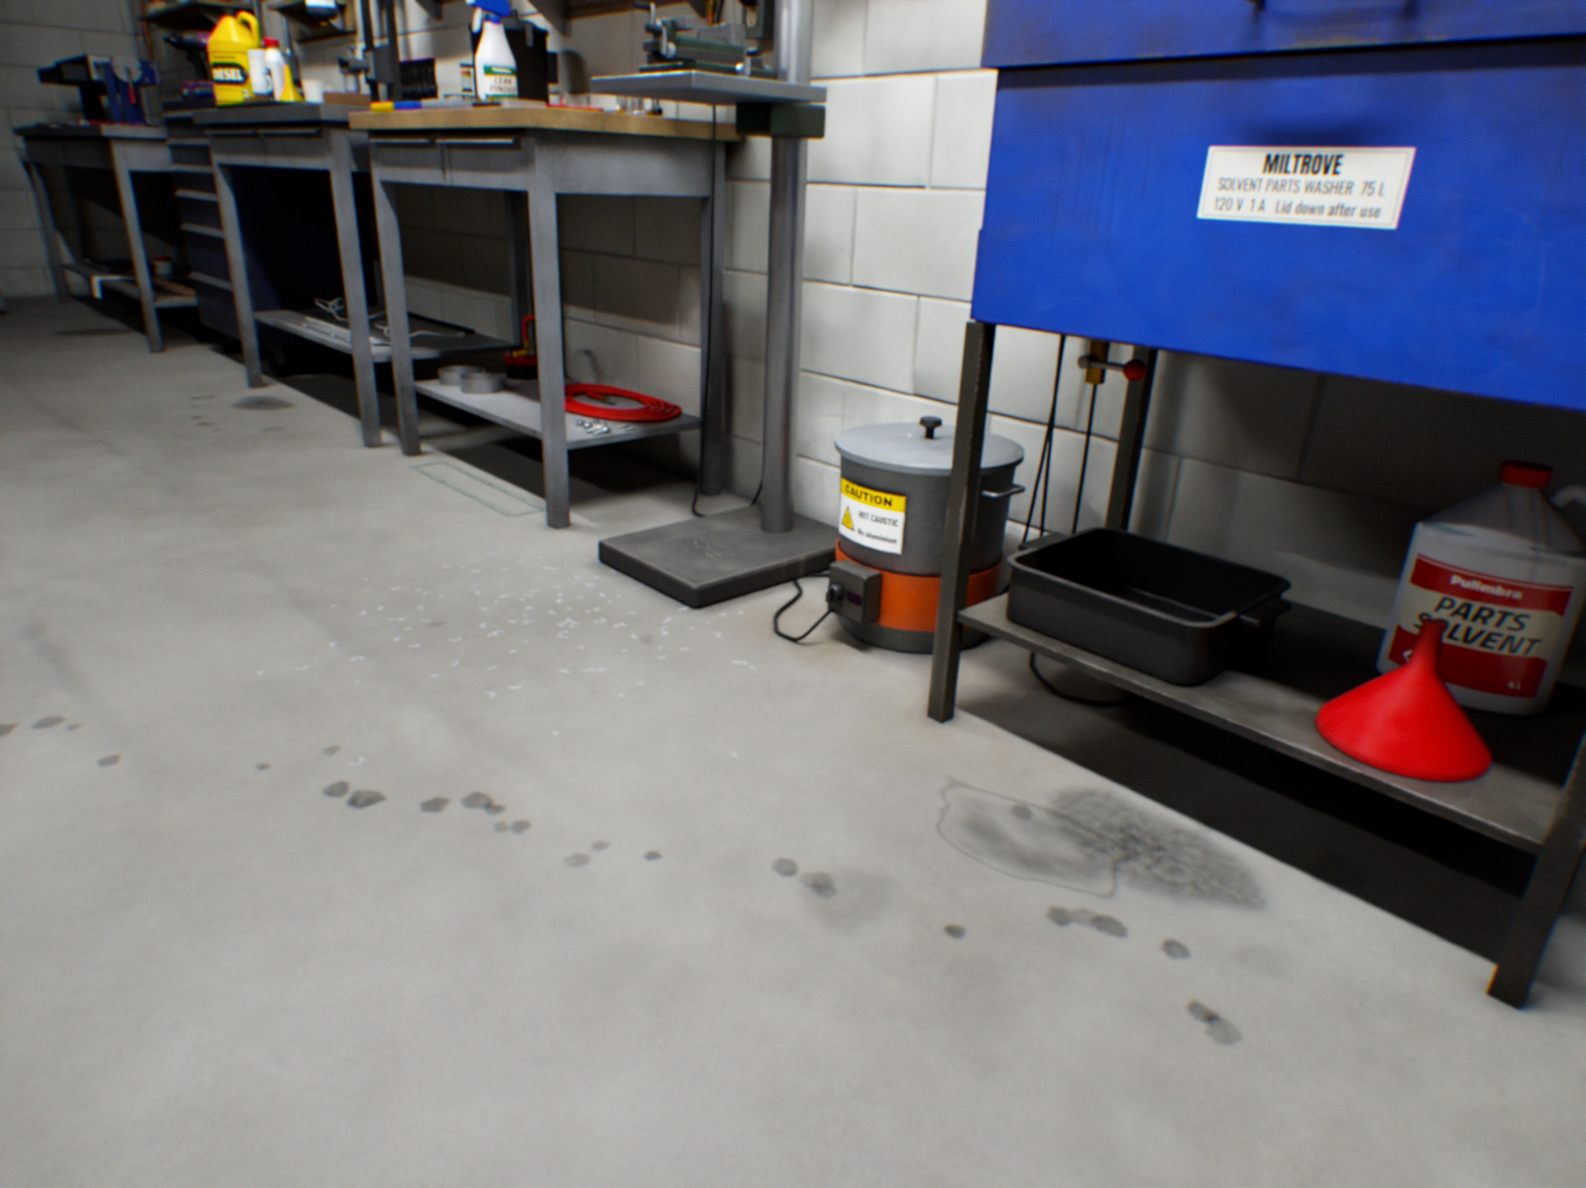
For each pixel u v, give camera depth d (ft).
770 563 6.752
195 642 5.708
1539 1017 3.441
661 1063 3.127
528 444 10.080
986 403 4.605
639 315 9.221
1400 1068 3.216
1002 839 4.267
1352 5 3.120
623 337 9.484
